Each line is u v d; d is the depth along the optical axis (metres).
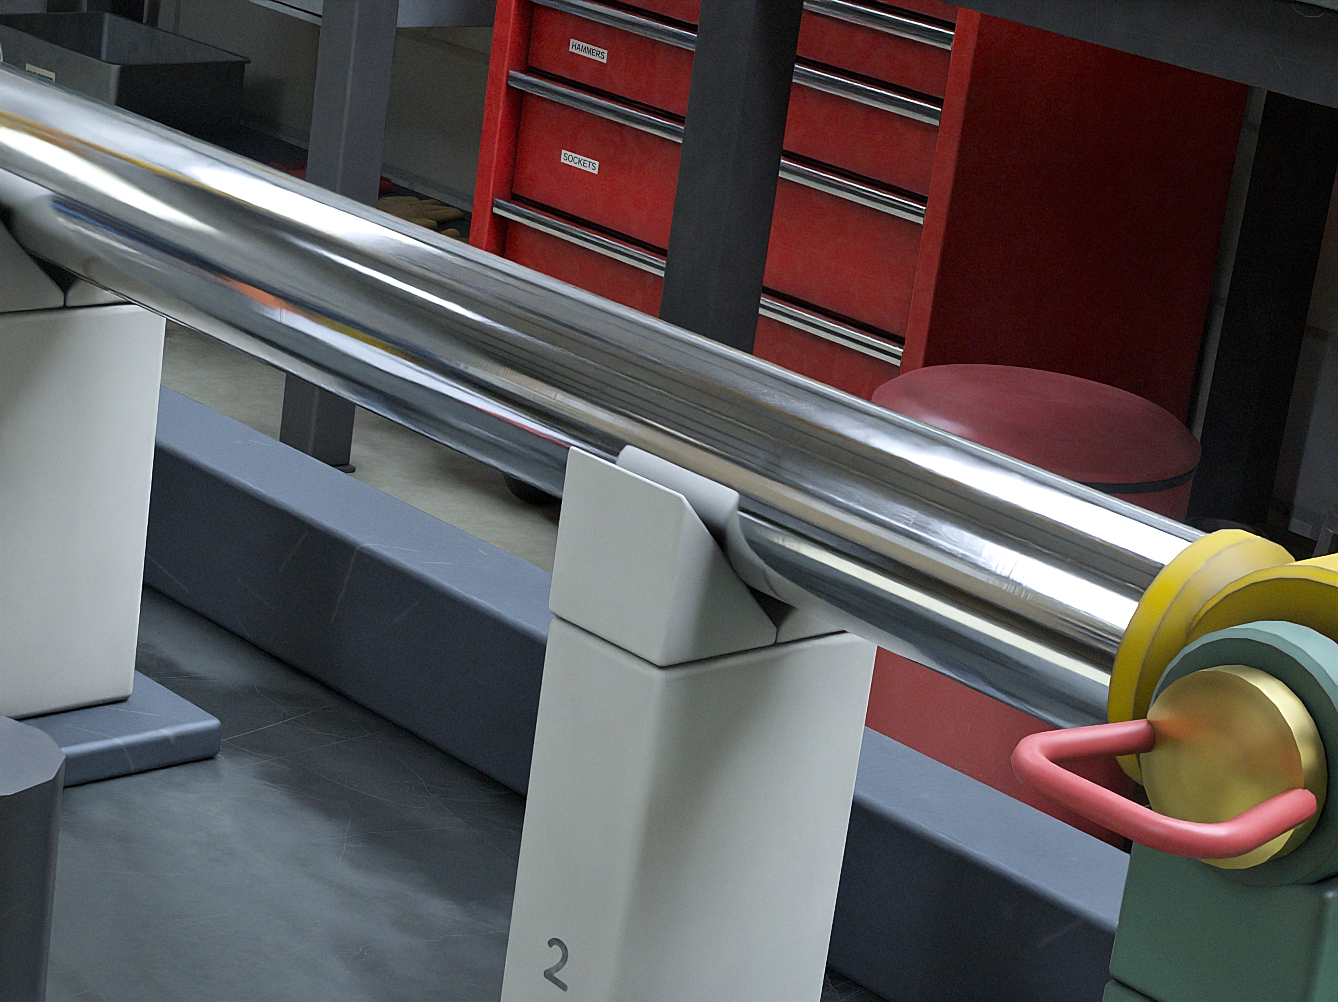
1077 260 3.429
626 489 0.659
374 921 0.831
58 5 5.242
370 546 0.960
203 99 4.676
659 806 0.671
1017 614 0.602
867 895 0.824
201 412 1.066
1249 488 3.500
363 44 3.751
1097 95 3.366
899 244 3.351
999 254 3.336
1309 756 0.536
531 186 3.756
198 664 0.987
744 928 0.703
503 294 0.716
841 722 0.704
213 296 0.775
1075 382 2.955
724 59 2.784
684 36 3.508
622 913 0.675
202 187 0.787
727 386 0.667
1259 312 3.443
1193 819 0.550
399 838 0.883
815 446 0.645
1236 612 0.570
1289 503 3.600
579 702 0.677
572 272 3.721
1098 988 0.772
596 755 0.675
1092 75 3.350
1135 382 3.567
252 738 0.937
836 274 3.420
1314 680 0.540
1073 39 3.311
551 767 0.686
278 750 0.931
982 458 0.630
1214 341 3.648
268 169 0.793
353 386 0.745
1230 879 0.557
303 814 0.890
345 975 0.799
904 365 3.324
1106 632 0.588
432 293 0.725
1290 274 3.428
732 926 0.700
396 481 3.926
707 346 0.685
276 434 4.046
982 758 2.870
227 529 1.009
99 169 0.811
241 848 0.863
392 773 0.926
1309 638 0.548
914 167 3.324
